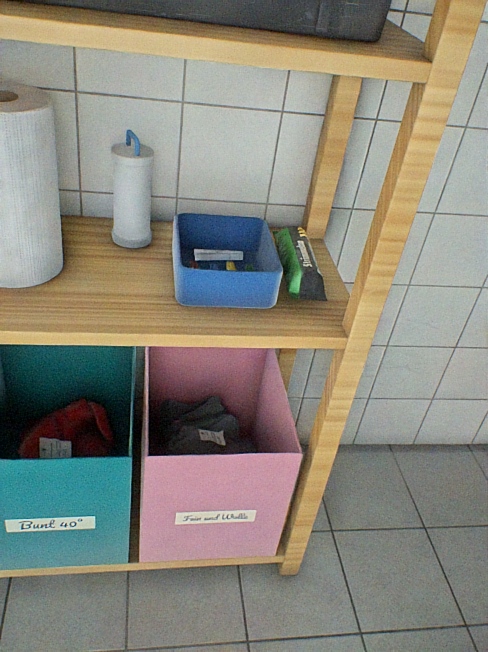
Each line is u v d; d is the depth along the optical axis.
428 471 1.353
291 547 1.050
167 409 1.103
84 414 1.100
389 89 0.894
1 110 0.644
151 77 0.840
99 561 1.003
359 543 1.178
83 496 0.896
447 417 1.371
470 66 0.890
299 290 0.803
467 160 0.982
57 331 0.709
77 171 0.908
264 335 0.755
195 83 0.853
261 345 0.762
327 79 0.873
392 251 0.697
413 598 1.100
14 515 0.901
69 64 0.817
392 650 1.019
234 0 0.572
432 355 1.244
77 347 1.076
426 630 1.055
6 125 0.646
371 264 0.706
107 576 1.058
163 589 1.052
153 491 0.912
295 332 0.769
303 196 0.982
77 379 1.122
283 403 1.010
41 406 1.151
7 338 0.703
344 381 0.818
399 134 0.641
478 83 0.907
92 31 0.519
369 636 1.033
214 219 0.880
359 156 0.953
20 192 0.695
